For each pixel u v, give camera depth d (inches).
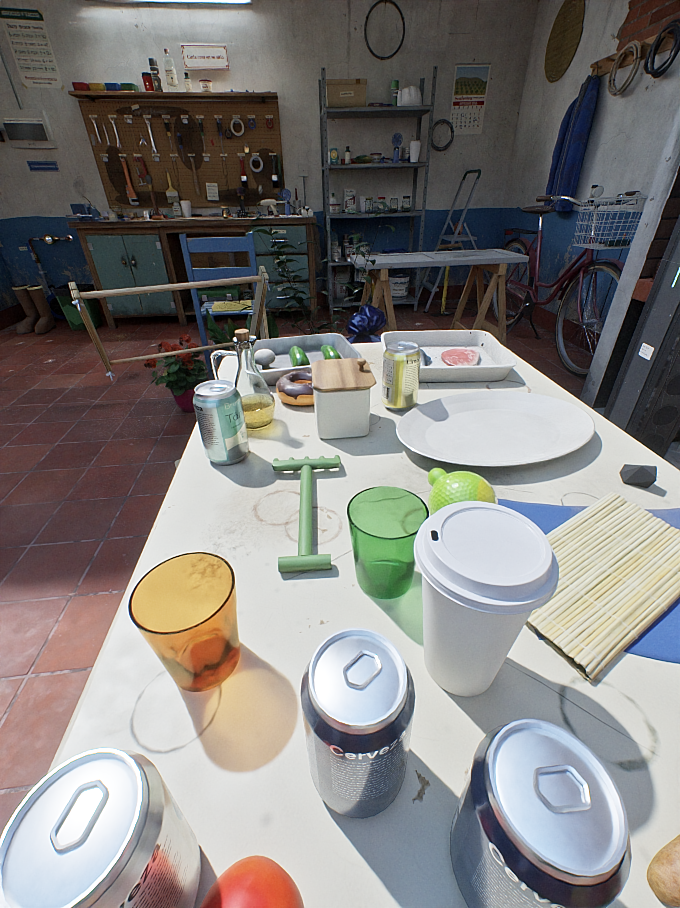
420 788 11.05
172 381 86.35
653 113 95.11
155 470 73.38
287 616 15.52
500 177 158.20
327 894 9.50
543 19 132.38
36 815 7.29
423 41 136.05
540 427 26.77
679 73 88.74
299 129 144.64
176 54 132.22
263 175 149.78
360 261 94.87
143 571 17.56
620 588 15.85
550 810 7.17
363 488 22.09
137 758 8.14
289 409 30.40
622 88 103.28
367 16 131.82
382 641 9.80
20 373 115.20
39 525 61.79
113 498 66.84
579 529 18.49
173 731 12.34
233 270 92.52
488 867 7.55
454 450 24.65
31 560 55.90
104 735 12.32
